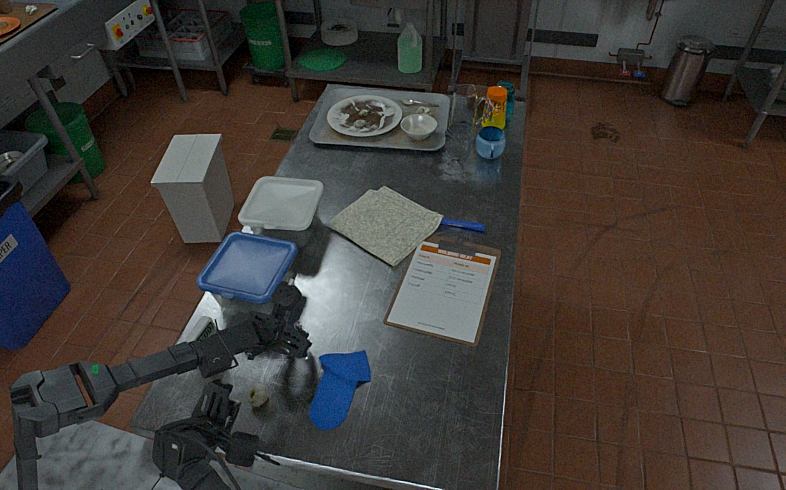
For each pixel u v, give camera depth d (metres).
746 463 1.887
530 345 2.258
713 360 2.187
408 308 1.271
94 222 2.840
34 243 2.243
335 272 1.361
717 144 3.253
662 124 3.411
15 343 2.242
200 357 0.909
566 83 3.786
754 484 1.834
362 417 1.085
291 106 3.619
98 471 1.081
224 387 0.911
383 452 1.033
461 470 1.006
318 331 1.235
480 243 1.424
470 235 1.446
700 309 2.372
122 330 2.343
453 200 1.547
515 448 1.947
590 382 2.129
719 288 2.454
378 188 1.590
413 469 1.009
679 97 3.518
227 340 0.949
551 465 1.900
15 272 2.169
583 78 3.831
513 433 1.987
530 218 2.806
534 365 2.189
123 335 2.325
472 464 1.013
